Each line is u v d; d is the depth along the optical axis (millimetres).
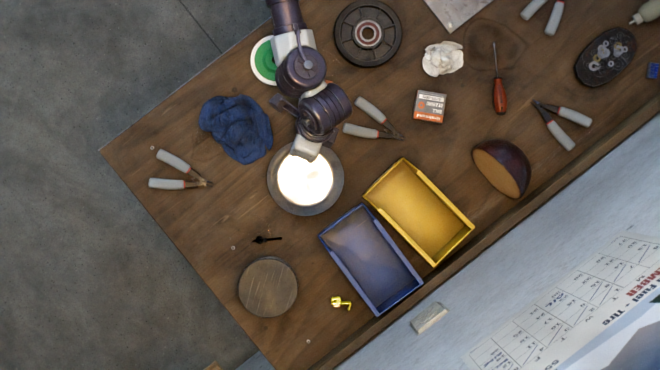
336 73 1681
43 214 2553
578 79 1689
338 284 1685
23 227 2551
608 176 1480
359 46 1662
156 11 2560
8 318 2551
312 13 1679
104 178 2559
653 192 1211
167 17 2562
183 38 2564
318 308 1684
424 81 1688
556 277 1173
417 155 1688
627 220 1179
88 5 2553
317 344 1684
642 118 1633
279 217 1679
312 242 1682
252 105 1675
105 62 2556
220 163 1675
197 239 1674
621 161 1511
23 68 2548
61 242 2555
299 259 1682
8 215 2549
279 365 1682
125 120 2559
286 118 1679
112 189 2560
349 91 1683
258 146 1676
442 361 1193
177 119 1671
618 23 1701
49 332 2556
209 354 2574
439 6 1680
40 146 2551
